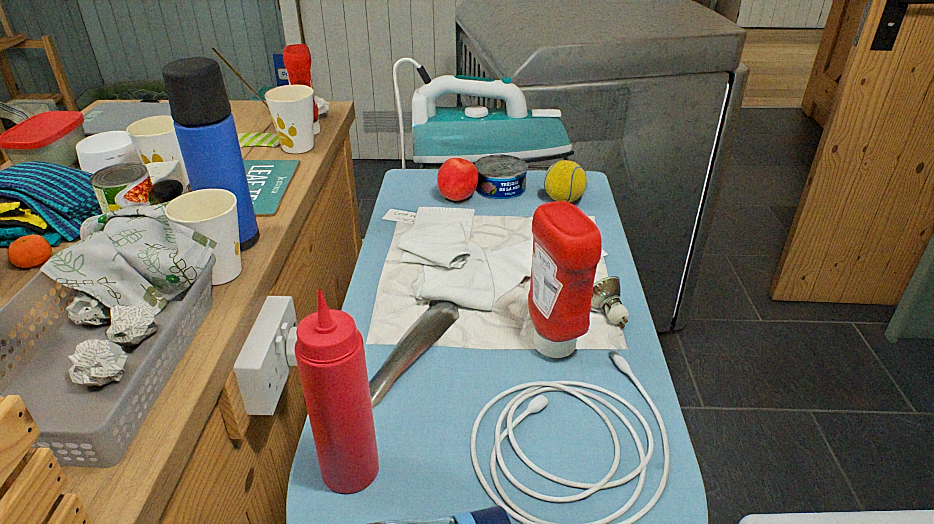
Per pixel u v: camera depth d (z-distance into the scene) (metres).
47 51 2.946
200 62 0.795
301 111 1.143
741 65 1.623
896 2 1.648
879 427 1.757
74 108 3.111
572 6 1.780
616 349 0.710
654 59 1.524
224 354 0.748
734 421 1.781
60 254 0.786
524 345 0.716
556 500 0.546
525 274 0.806
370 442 0.542
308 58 1.177
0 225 0.935
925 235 2.031
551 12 1.723
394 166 3.156
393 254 0.872
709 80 1.568
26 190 0.935
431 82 1.092
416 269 0.842
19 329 0.778
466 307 0.774
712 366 1.964
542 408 0.632
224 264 0.832
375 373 0.673
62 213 0.944
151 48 3.694
